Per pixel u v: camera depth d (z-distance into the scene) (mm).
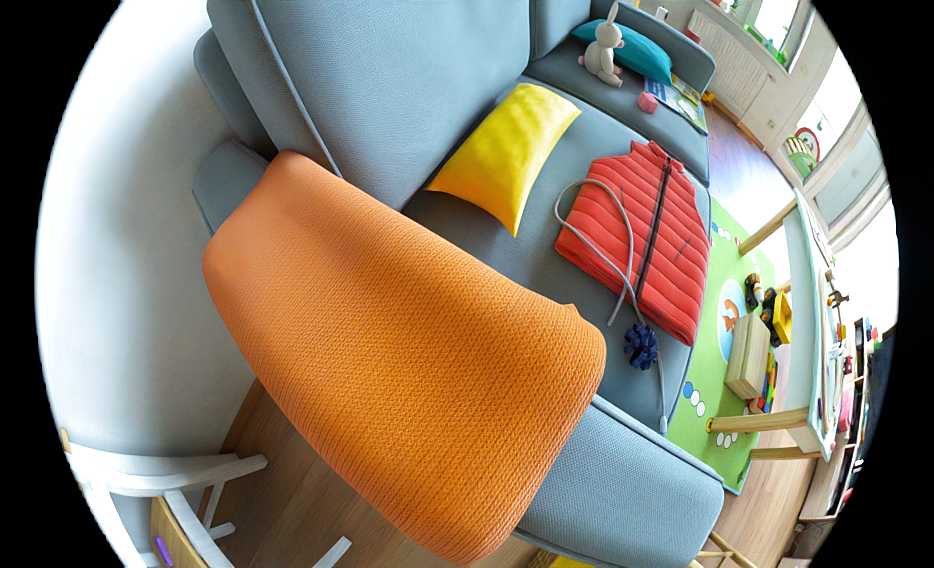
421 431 137
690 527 111
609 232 372
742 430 471
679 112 552
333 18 140
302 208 189
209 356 458
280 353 151
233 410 591
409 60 238
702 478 132
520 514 120
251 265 174
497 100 500
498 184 345
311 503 581
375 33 183
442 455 129
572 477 141
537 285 376
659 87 597
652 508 125
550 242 395
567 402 135
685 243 370
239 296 166
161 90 138
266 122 200
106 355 146
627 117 548
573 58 624
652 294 337
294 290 168
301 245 181
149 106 131
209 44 130
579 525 128
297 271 174
